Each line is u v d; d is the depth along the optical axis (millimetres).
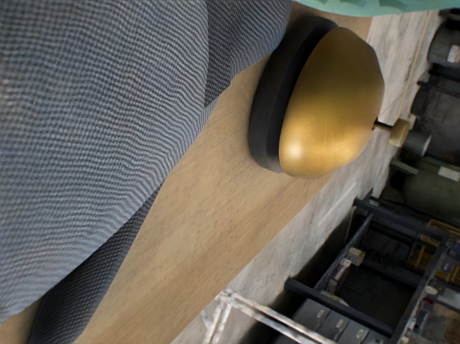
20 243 145
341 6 66
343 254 4956
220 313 2640
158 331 291
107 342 249
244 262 366
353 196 5461
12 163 131
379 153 5780
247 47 226
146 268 254
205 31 183
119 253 198
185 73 179
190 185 261
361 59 283
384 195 6751
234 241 337
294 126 278
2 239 140
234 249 342
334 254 5713
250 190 328
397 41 4677
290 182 387
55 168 143
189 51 177
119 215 180
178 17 165
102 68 143
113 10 139
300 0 71
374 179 6073
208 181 276
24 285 155
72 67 134
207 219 292
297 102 275
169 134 185
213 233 305
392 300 5529
